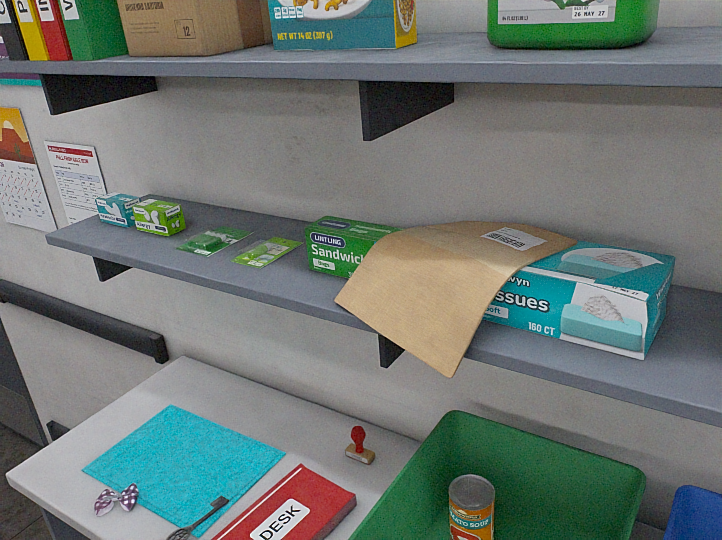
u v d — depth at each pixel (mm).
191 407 1457
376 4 754
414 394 1252
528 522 1078
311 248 986
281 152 1183
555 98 861
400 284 839
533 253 784
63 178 1639
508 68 605
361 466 1238
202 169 1328
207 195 1353
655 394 661
